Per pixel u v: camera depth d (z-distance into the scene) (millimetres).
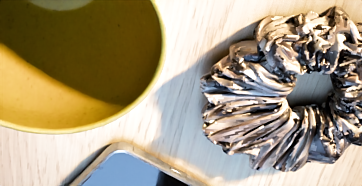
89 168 412
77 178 419
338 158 399
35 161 415
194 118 400
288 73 348
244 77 352
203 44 365
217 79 355
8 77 314
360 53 344
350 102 366
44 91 318
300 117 383
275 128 380
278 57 341
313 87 390
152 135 407
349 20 341
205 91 368
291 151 394
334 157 393
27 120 305
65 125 306
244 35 363
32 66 324
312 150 394
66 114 310
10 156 410
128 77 308
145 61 300
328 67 348
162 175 416
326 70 348
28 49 327
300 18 344
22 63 322
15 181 425
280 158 404
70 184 423
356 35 344
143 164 408
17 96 311
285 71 346
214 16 354
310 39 339
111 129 402
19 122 302
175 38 361
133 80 304
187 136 410
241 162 428
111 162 404
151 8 288
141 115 396
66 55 330
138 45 309
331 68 348
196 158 423
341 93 361
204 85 364
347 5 355
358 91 360
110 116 302
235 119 378
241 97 369
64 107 313
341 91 360
